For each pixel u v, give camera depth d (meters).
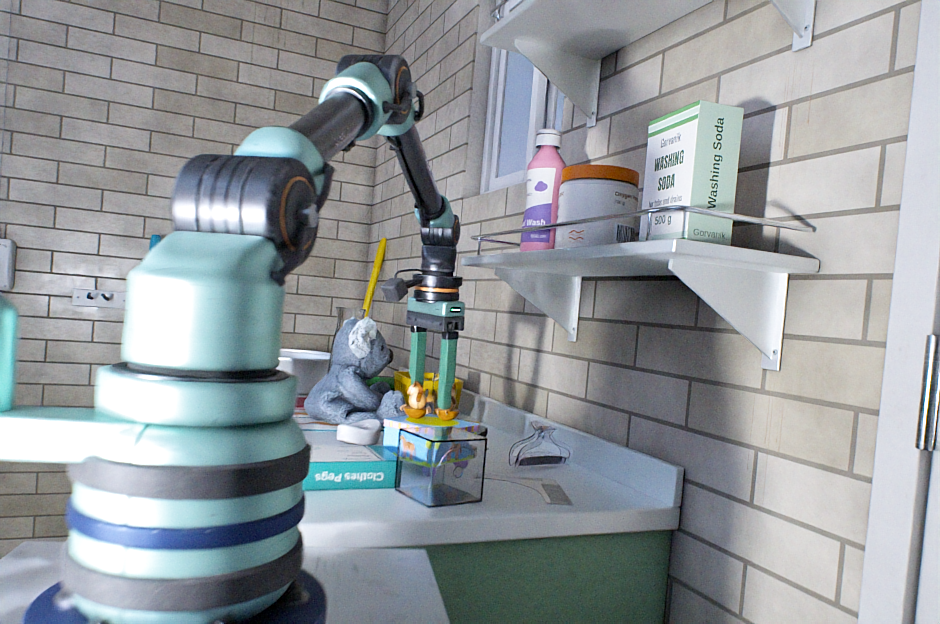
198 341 0.390
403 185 2.041
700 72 0.901
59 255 1.994
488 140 1.620
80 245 2.014
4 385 0.382
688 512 0.868
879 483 0.638
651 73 0.996
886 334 0.646
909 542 0.610
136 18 2.035
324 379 1.254
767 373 0.769
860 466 0.661
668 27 0.967
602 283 1.073
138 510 0.370
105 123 2.020
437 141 1.798
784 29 0.780
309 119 0.538
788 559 0.728
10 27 1.894
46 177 1.970
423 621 0.534
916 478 0.608
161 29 2.063
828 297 0.705
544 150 1.051
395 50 2.213
